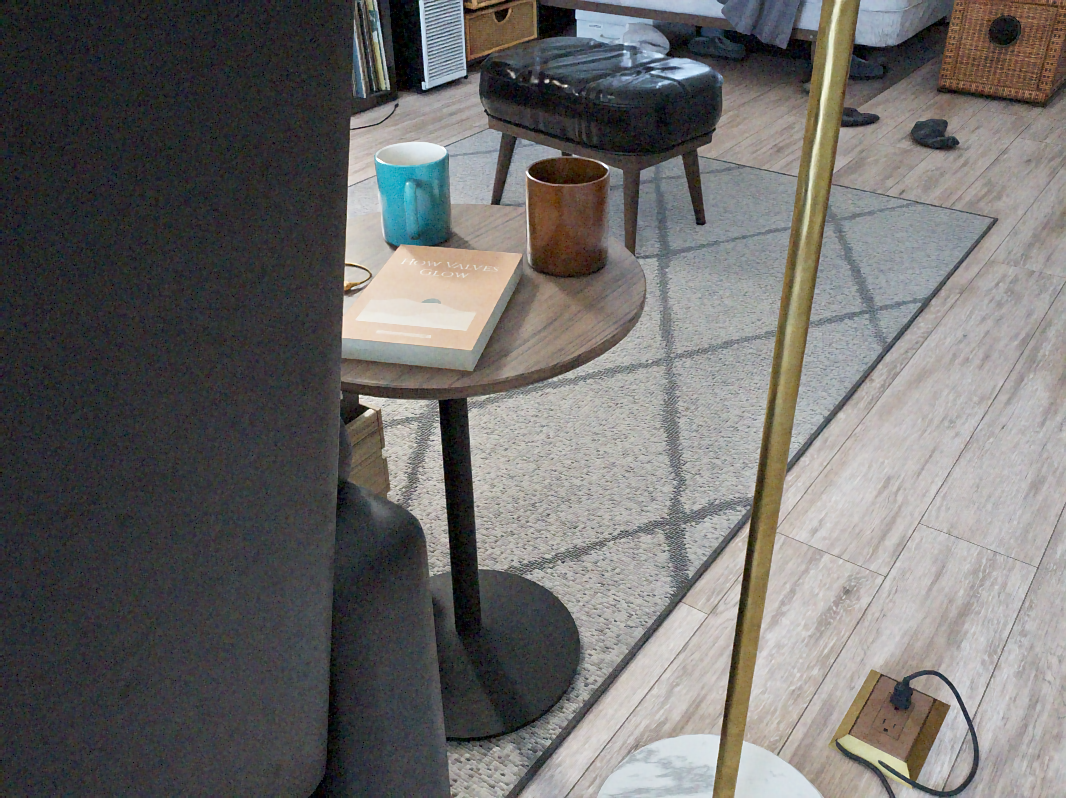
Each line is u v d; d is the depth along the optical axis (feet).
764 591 2.809
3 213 0.962
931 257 7.739
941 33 14.195
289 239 1.329
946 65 11.491
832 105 2.044
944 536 4.981
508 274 3.218
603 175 3.354
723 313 6.997
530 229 3.345
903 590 4.660
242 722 1.904
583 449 5.625
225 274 1.260
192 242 1.185
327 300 1.467
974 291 7.276
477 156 9.906
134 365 1.203
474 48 12.421
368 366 2.873
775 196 8.877
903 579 4.723
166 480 1.355
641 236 8.163
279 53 1.153
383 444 4.694
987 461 5.509
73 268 1.060
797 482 5.372
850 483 5.357
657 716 4.062
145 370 1.222
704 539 4.957
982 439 5.688
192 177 1.135
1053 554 4.856
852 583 4.704
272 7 1.111
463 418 3.630
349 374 2.837
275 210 1.278
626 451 5.603
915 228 8.224
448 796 2.990
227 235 1.228
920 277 7.441
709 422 5.839
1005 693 4.137
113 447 1.239
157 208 1.115
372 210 8.728
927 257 7.740
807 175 2.137
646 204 8.758
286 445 1.562
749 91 11.813
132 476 1.293
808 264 2.242
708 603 4.606
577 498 5.249
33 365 1.078
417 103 11.580
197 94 1.084
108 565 1.338
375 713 2.484
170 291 1.194
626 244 7.760
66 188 1.006
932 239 8.030
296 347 1.461
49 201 0.997
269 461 1.544
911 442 5.672
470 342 2.839
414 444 5.690
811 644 4.382
